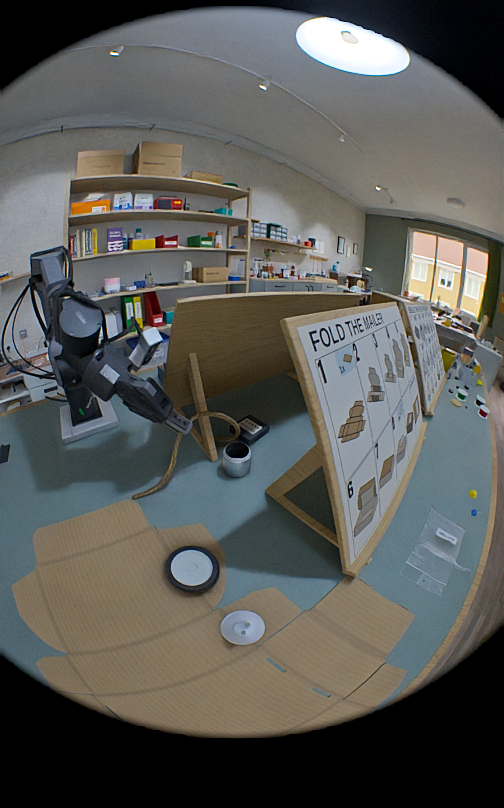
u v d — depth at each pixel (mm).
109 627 115
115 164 1094
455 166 862
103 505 288
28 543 179
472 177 817
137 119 1074
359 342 256
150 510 296
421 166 1285
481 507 211
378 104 603
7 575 107
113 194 1444
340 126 1164
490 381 1467
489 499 216
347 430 210
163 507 304
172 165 1356
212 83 714
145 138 1281
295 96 817
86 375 271
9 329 1330
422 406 547
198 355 378
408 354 419
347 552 194
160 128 1255
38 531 204
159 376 653
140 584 185
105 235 1593
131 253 1651
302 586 195
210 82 698
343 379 218
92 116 788
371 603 148
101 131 990
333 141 1511
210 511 306
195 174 1552
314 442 445
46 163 872
